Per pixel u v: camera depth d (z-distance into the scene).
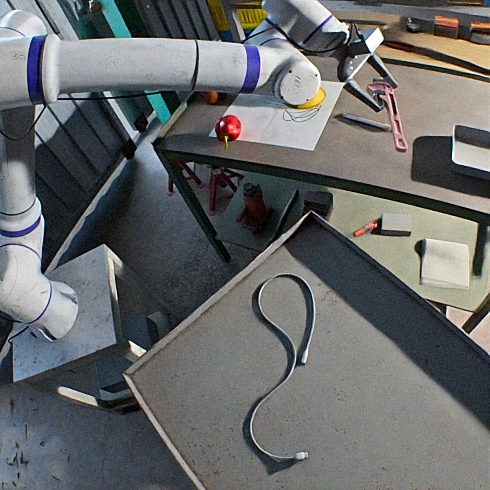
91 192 2.191
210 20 2.870
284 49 0.635
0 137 0.637
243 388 0.661
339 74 0.722
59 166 1.964
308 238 0.804
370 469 0.519
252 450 0.591
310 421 0.596
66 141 1.957
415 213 1.391
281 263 0.788
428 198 0.778
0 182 0.726
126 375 0.718
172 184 2.097
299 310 0.719
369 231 1.405
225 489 0.560
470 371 0.556
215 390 0.672
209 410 0.653
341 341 0.662
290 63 0.601
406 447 0.522
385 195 0.851
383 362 0.618
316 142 0.960
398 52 1.188
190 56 0.549
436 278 1.217
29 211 0.853
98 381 1.438
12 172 0.719
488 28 1.077
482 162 0.782
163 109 2.377
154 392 0.698
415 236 1.337
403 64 1.065
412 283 1.242
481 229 1.267
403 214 1.404
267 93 0.652
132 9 1.772
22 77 0.448
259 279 0.781
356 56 0.711
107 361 1.355
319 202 1.410
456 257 1.217
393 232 1.348
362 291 0.704
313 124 1.003
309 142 0.966
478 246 1.235
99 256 1.099
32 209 0.865
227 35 2.038
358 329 0.665
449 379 0.562
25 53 0.436
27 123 0.666
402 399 0.571
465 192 0.756
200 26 2.785
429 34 1.228
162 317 1.520
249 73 0.596
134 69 0.526
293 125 1.021
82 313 0.997
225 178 1.842
